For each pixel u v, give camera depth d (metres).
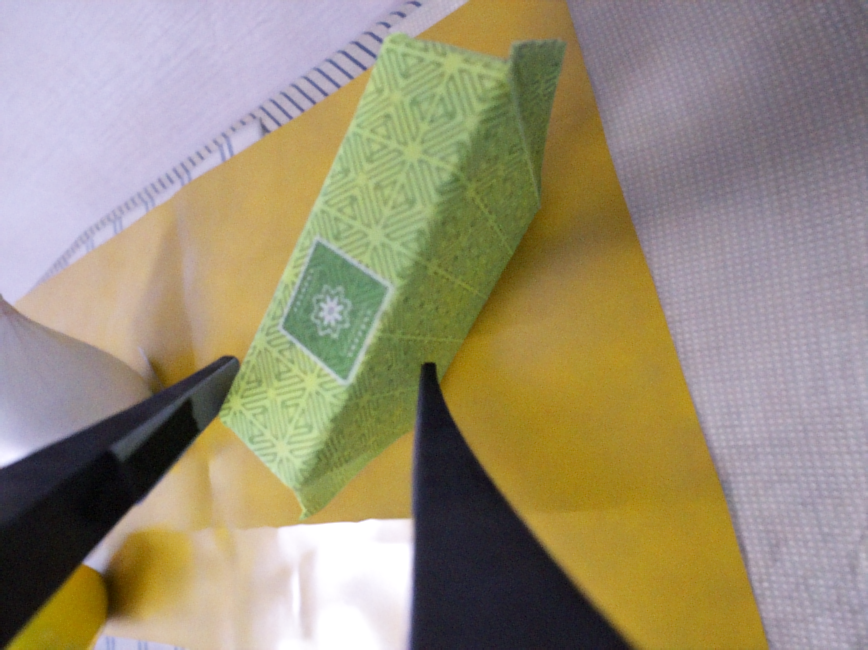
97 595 0.213
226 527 0.185
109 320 0.240
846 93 0.097
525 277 0.129
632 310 0.115
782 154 0.102
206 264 0.199
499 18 0.136
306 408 0.082
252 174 0.189
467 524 0.051
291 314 0.085
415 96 0.073
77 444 0.064
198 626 0.194
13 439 0.154
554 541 0.122
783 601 0.099
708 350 0.108
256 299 0.185
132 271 0.233
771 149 0.103
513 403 0.130
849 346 0.095
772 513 0.101
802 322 0.099
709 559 0.105
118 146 0.294
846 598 0.094
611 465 0.115
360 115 0.079
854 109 0.096
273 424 0.086
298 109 0.180
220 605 0.189
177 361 0.209
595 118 0.121
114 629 0.229
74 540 0.059
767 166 0.103
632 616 0.113
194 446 0.201
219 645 0.188
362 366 0.079
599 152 0.121
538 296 0.127
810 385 0.098
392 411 0.110
